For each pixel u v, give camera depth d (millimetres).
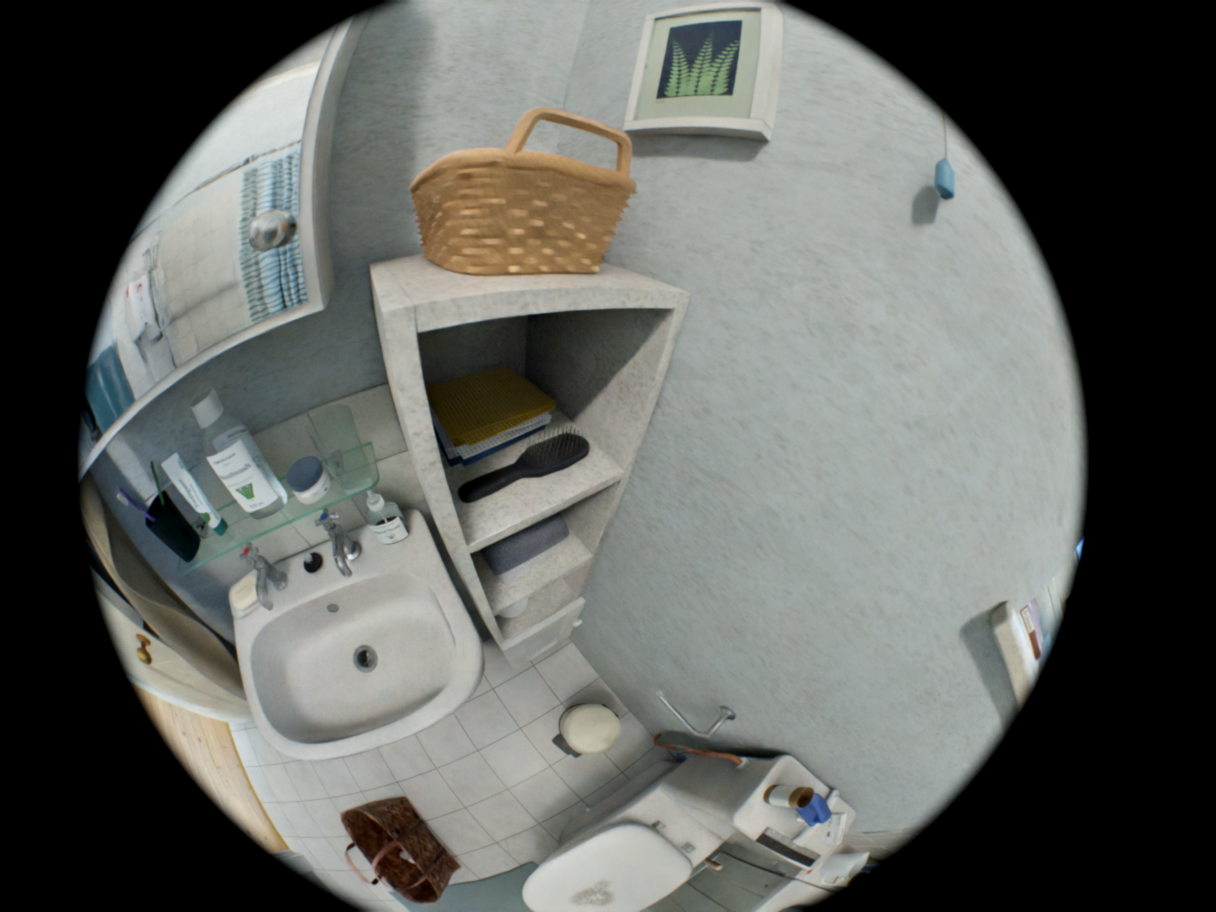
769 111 95
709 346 278
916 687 126
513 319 472
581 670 1063
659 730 786
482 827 483
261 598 290
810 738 268
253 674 231
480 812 537
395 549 521
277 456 328
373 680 421
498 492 363
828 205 124
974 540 94
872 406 167
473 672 391
